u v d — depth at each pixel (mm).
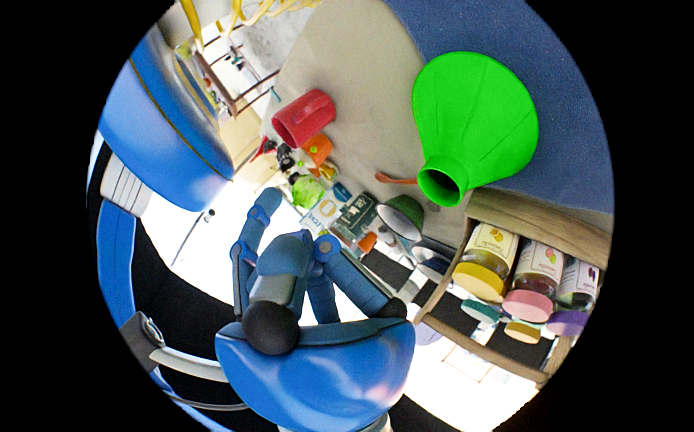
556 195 74
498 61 57
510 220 122
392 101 184
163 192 66
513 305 89
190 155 76
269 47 1104
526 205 115
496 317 131
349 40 136
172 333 465
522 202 121
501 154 80
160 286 795
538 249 89
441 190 117
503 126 71
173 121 53
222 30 125
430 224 351
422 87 120
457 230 285
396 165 288
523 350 253
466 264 144
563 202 66
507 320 200
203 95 118
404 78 144
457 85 84
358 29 116
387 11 80
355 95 217
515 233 125
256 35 984
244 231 104
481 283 121
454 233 300
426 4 53
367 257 1510
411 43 102
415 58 114
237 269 84
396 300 70
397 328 55
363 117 248
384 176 332
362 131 280
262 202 119
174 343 392
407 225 379
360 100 220
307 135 267
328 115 272
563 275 55
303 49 185
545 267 70
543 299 54
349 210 456
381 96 189
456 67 82
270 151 960
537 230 91
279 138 719
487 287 116
